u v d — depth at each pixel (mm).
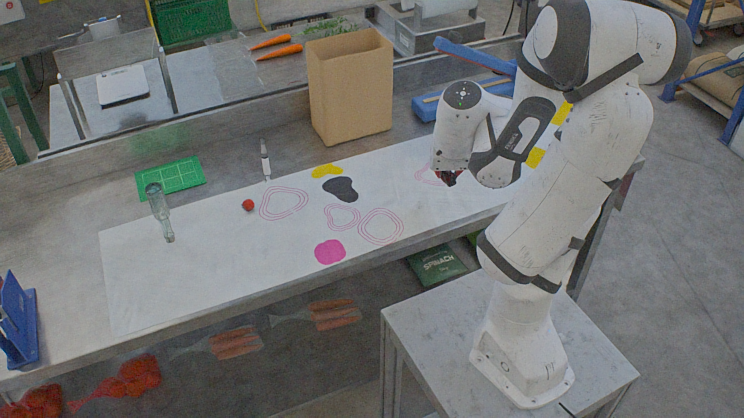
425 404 1870
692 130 3030
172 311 1178
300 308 1892
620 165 721
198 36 3158
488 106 1050
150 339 1150
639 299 2171
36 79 3415
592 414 1209
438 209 1402
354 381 1686
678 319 2091
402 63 1771
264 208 1413
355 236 1338
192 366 1724
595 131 699
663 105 3220
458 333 1171
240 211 1406
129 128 1513
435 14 1825
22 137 3077
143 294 1212
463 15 1939
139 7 2882
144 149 1533
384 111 1599
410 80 1782
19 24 2646
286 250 1307
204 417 1596
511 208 860
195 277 1248
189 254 1300
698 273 2259
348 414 1847
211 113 1558
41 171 1432
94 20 2816
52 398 1592
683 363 1944
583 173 742
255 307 1227
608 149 702
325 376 1700
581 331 1165
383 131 1647
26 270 1263
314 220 1379
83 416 1584
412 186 1467
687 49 690
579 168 741
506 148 981
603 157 712
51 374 1090
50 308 1181
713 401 1821
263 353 1761
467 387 1077
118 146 1492
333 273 1267
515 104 920
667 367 1936
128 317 1165
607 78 685
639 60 675
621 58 679
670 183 2692
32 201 1447
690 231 2444
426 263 1959
